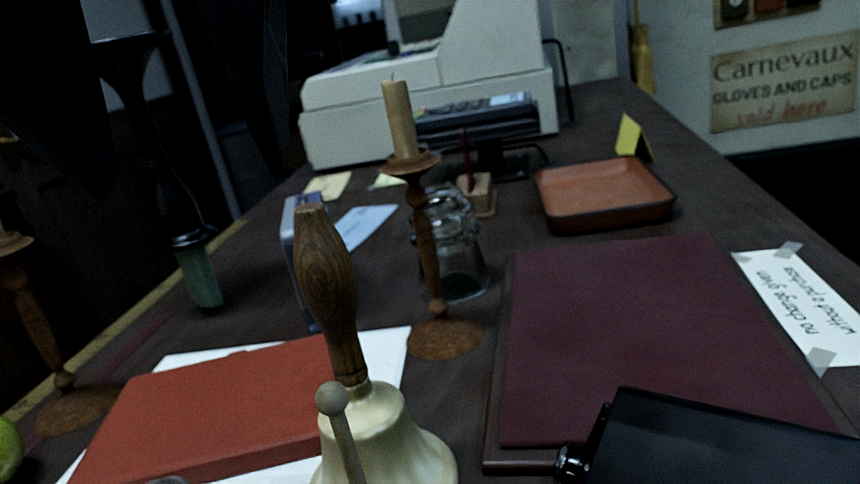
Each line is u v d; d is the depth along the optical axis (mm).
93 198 146
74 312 2018
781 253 441
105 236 2180
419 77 905
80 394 427
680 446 249
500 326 412
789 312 371
